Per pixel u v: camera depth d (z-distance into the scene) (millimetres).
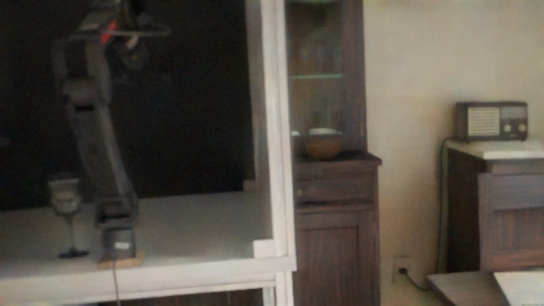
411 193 2859
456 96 2760
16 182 2017
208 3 1956
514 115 2646
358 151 2435
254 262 1345
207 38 1989
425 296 3017
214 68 2021
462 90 2756
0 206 2030
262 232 1569
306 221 2340
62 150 2014
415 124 2770
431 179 2855
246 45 2016
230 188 2147
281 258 1352
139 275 1312
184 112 2047
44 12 1874
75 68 1125
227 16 1978
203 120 2065
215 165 2116
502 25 2696
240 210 1842
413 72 2700
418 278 2985
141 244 1504
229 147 2106
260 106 2044
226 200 2005
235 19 1985
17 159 1996
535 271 1321
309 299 2432
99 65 1101
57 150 2011
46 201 2053
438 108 2764
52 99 1960
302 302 2431
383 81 2692
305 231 2357
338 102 2663
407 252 2939
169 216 1805
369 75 2676
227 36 1997
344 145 2420
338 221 2359
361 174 2321
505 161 2391
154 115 2033
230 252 1400
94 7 1235
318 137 2396
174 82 2013
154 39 1961
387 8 2602
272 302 2246
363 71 2347
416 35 2654
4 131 1962
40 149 2000
